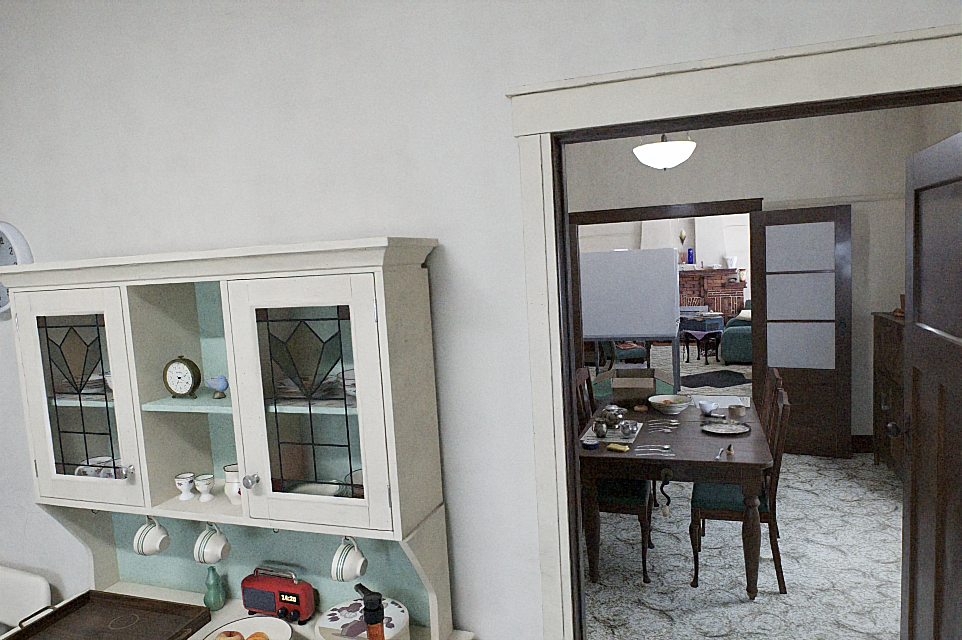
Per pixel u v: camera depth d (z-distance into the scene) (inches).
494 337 61.06
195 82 68.82
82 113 74.44
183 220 71.38
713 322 384.90
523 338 60.14
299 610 66.41
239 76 66.95
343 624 58.87
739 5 51.16
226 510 62.32
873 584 130.26
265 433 58.54
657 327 266.39
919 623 85.30
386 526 55.30
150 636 65.82
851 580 132.37
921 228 81.83
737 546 150.73
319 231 65.92
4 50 77.38
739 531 158.59
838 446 205.80
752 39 51.14
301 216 66.41
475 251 60.71
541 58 56.70
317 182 65.35
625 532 162.03
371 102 62.44
